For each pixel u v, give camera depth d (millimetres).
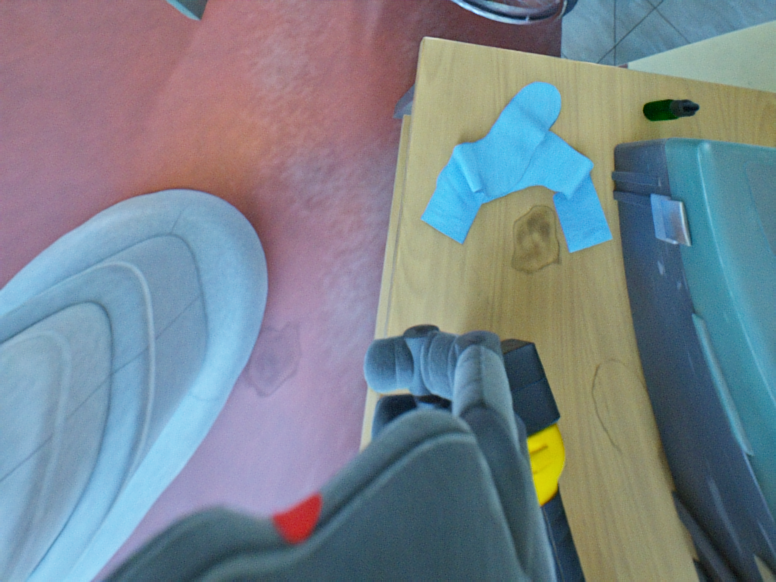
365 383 1318
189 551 100
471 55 680
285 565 102
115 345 914
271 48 1540
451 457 119
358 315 1355
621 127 675
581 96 681
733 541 518
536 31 1667
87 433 863
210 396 1140
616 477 569
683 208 507
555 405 467
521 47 1643
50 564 870
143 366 916
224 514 104
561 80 685
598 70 696
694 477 543
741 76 862
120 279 937
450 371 172
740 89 713
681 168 518
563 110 672
